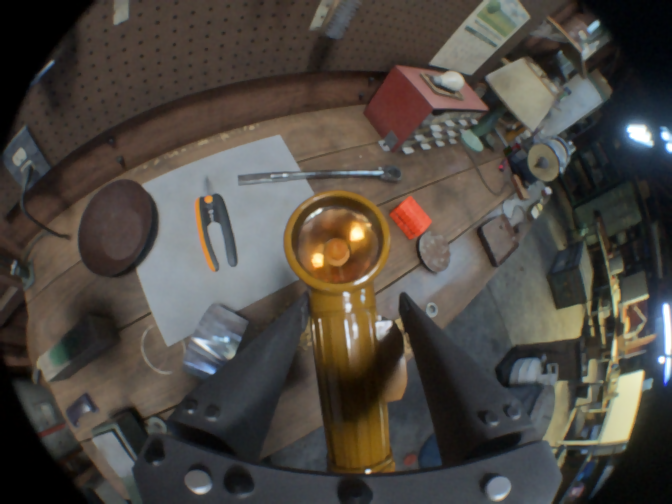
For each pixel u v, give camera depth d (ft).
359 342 0.420
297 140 1.781
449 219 2.107
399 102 1.754
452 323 5.379
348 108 2.087
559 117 4.455
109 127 0.808
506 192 2.716
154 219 1.256
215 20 0.677
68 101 0.434
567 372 4.103
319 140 1.851
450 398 0.204
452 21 1.212
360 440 0.375
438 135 2.439
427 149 2.302
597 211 8.033
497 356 5.674
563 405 6.771
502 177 2.796
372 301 0.457
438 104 1.587
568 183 12.052
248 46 0.952
